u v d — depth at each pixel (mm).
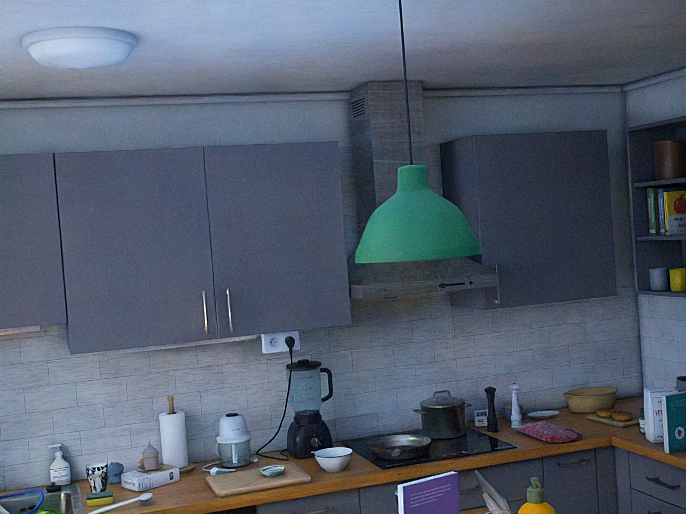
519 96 4390
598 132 4122
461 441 3923
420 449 3698
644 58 3802
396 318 4195
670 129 4188
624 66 3978
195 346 3907
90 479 3482
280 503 3439
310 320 3708
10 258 3347
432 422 3998
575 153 4086
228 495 3370
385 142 3900
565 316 4473
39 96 3643
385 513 3573
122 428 3815
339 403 4113
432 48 3241
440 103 4261
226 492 3367
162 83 3551
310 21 2683
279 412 4026
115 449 3807
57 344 3730
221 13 2509
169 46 2885
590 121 4515
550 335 4448
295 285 3686
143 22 2546
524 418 4301
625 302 4581
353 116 4060
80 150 3758
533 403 4423
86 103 3737
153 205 3506
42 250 3381
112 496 3391
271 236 3653
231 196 3601
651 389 3696
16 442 3685
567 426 4077
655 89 4354
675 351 4358
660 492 3624
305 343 4060
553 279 4058
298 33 2834
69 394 3747
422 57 3403
